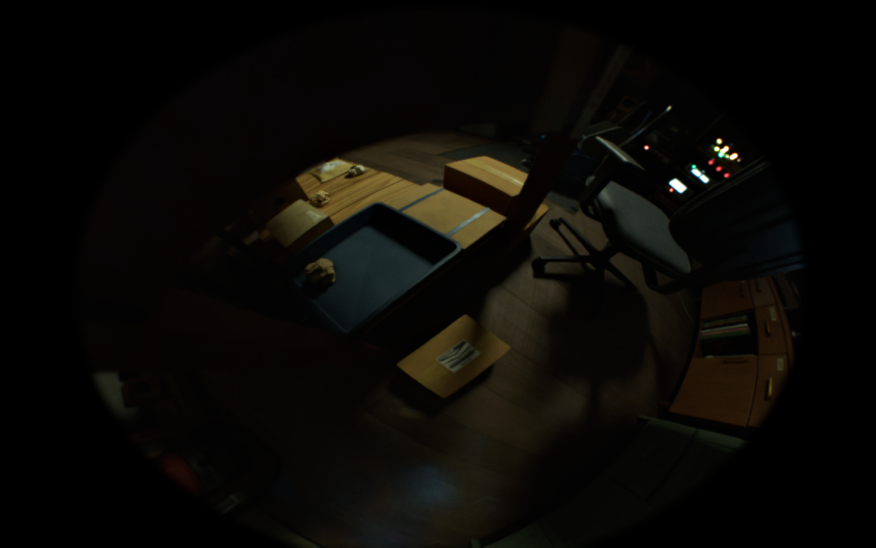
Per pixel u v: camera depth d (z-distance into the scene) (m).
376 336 0.699
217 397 0.478
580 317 0.744
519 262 0.833
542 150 0.229
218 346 0.065
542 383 0.636
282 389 0.574
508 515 0.272
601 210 0.423
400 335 0.705
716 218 0.102
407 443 0.521
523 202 0.382
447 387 0.513
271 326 0.136
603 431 0.498
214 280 0.236
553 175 0.268
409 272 0.481
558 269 0.829
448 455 0.497
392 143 1.324
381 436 0.530
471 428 0.560
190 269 0.174
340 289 0.459
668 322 0.729
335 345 0.236
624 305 0.769
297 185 0.494
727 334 0.357
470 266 0.817
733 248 0.114
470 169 0.553
